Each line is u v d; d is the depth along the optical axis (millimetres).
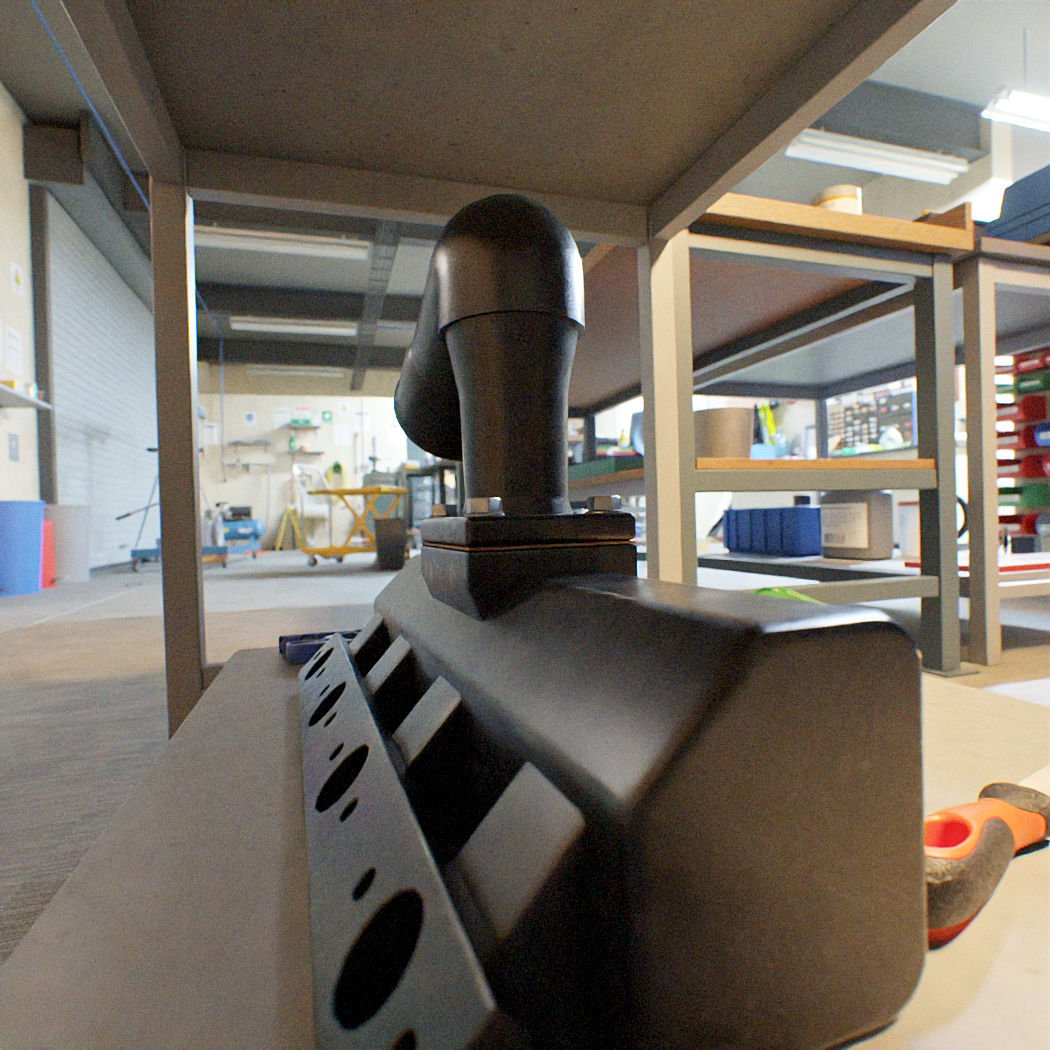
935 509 1266
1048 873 253
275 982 204
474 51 613
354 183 809
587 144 774
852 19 574
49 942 226
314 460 8943
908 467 1237
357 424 9121
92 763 903
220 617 2360
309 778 327
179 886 260
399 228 5933
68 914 243
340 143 755
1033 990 192
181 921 236
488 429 362
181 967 212
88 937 228
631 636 205
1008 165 4763
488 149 778
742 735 159
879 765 175
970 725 427
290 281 7705
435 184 840
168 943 224
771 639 163
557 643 240
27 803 774
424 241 5964
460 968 144
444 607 392
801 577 1643
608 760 167
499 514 328
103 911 244
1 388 3498
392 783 246
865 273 1224
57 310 4702
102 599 3088
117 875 269
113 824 316
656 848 150
